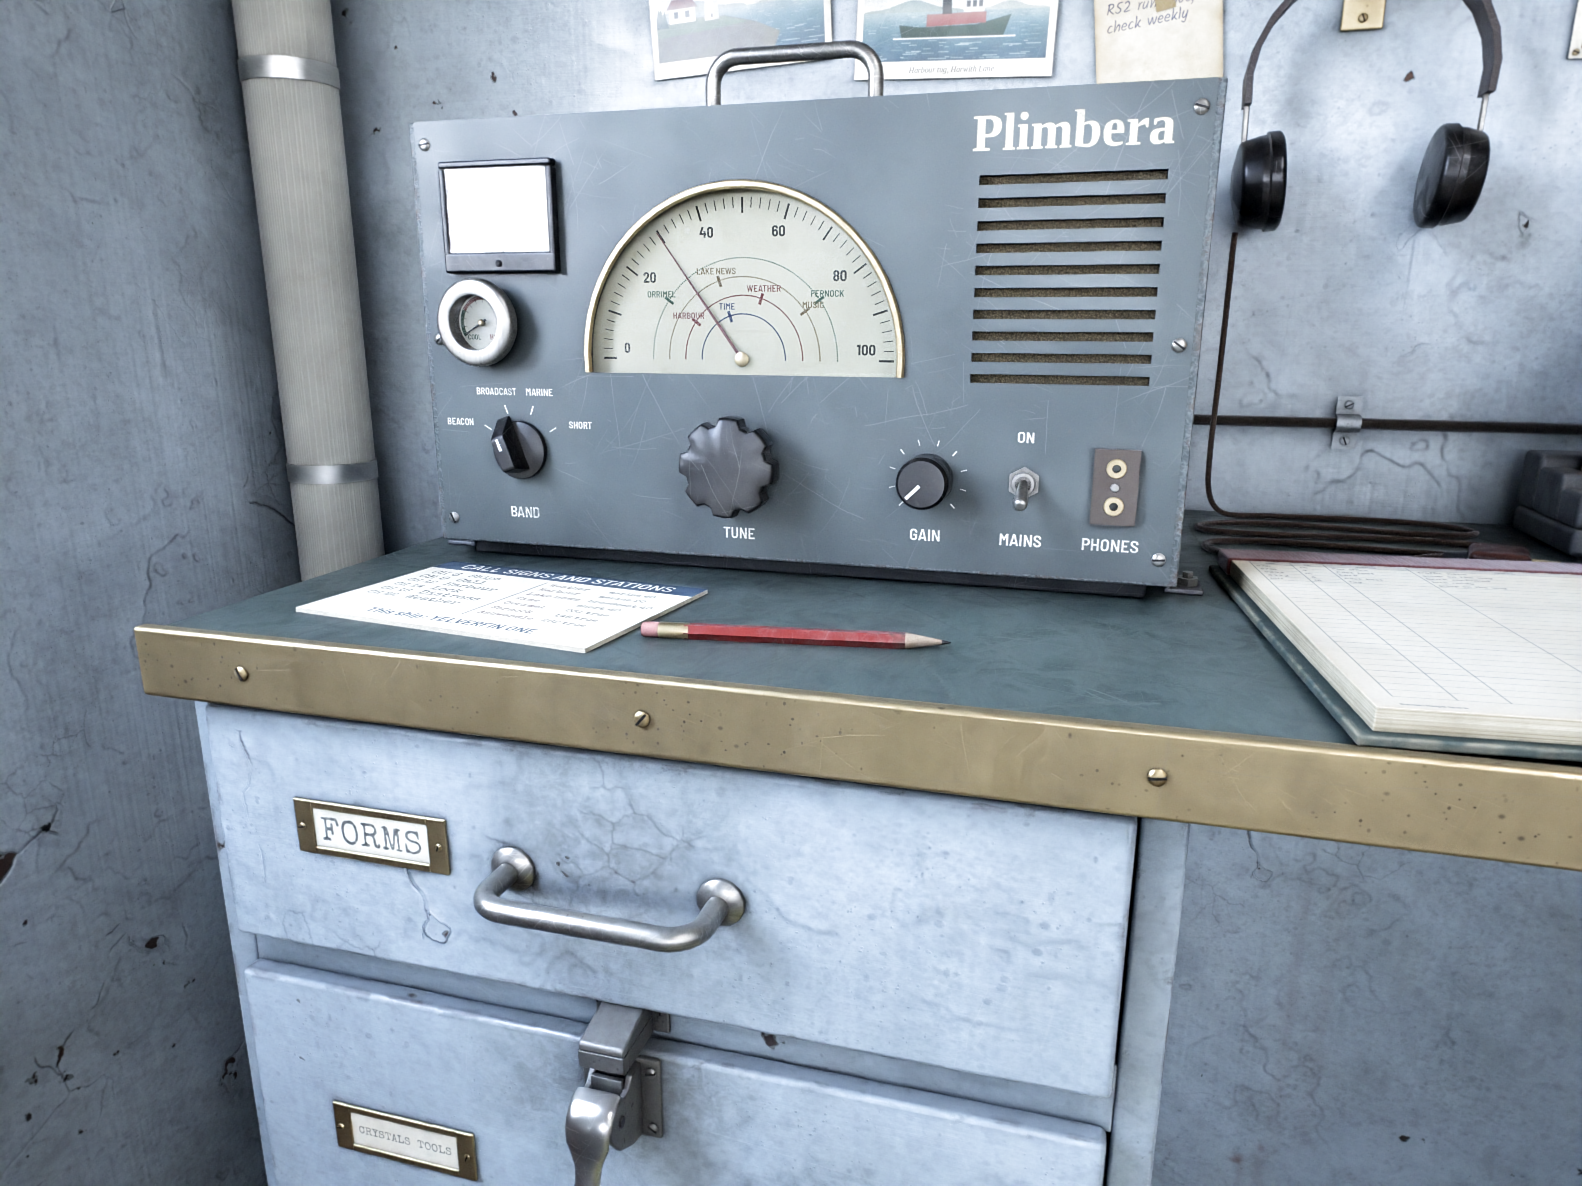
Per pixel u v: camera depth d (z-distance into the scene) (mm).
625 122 554
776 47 553
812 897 437
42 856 776
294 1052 548
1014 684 420
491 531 638
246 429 931
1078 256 508
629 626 491
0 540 729
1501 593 510
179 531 871
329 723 487
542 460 612
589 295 583
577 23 861
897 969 435
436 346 617
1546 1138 864
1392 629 447
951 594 560
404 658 450
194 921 917
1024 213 510
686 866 451
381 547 989
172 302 848
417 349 976
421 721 455
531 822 468
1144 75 753
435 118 915
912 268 531
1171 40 743
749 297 567
